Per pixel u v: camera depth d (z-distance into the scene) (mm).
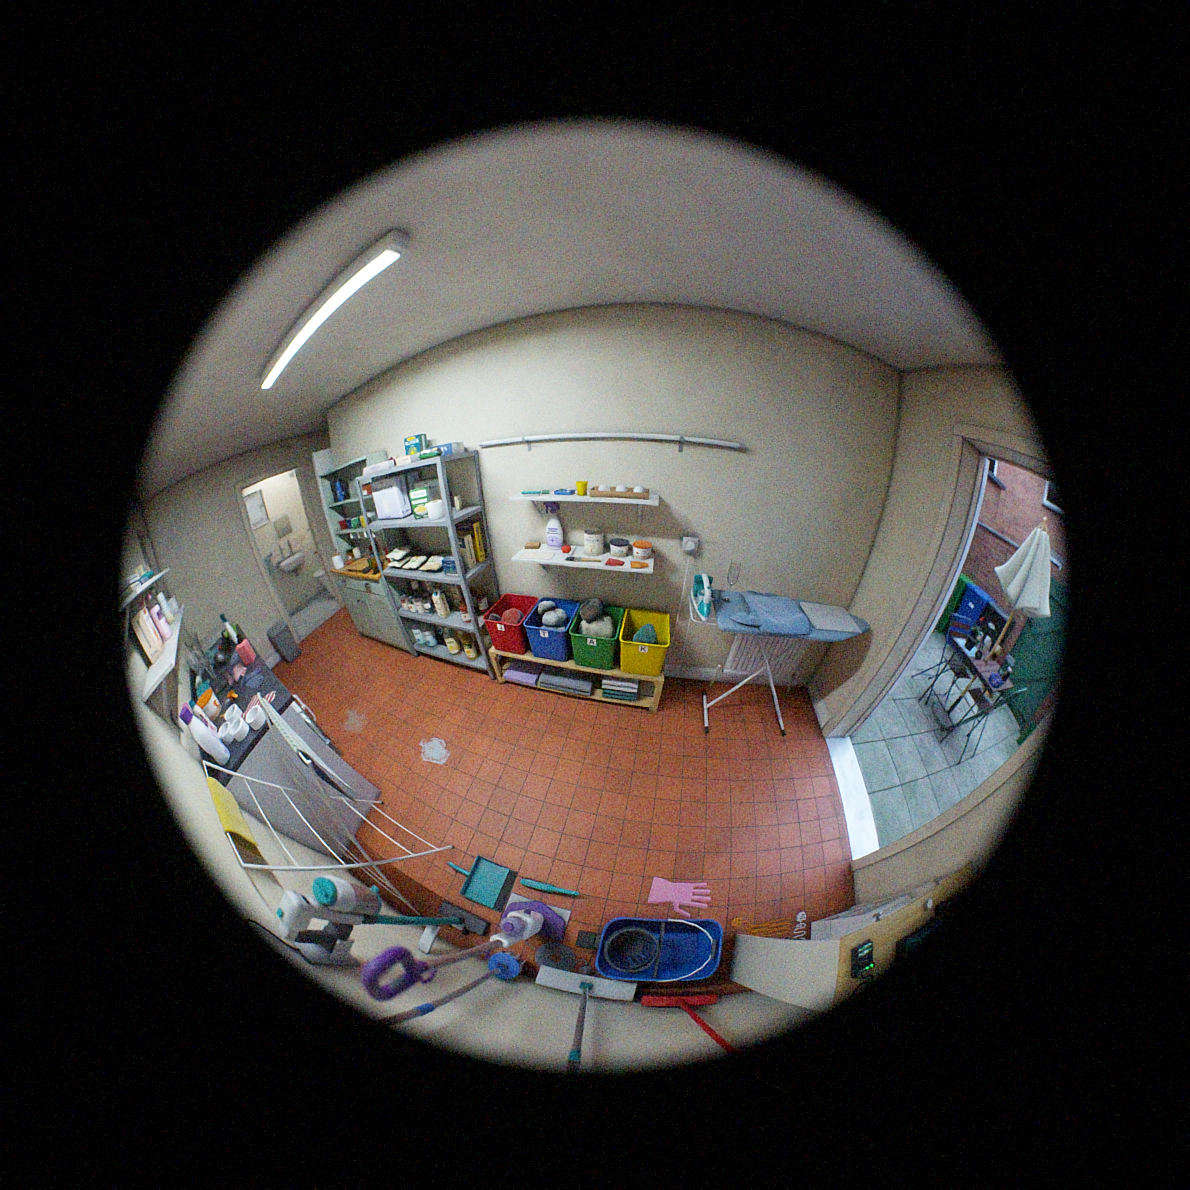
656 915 701
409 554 1853
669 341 979
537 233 365
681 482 1355
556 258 519
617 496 1317
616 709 1820
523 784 1339
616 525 1565
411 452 1413
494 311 884
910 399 597
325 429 2054
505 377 1225
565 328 1029
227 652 761
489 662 1949
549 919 678
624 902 775
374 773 1216
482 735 1606
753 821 1050
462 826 1069
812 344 754
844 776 1101
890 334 373
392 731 1522
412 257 317
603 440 1331
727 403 1080
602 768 1444
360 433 1544
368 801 959
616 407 1225
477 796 1240
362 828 880
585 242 432
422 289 523
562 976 394
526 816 1172
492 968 362
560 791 1314
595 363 1116
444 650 2131
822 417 949
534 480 1527
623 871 919
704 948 471
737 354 927
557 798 1276
